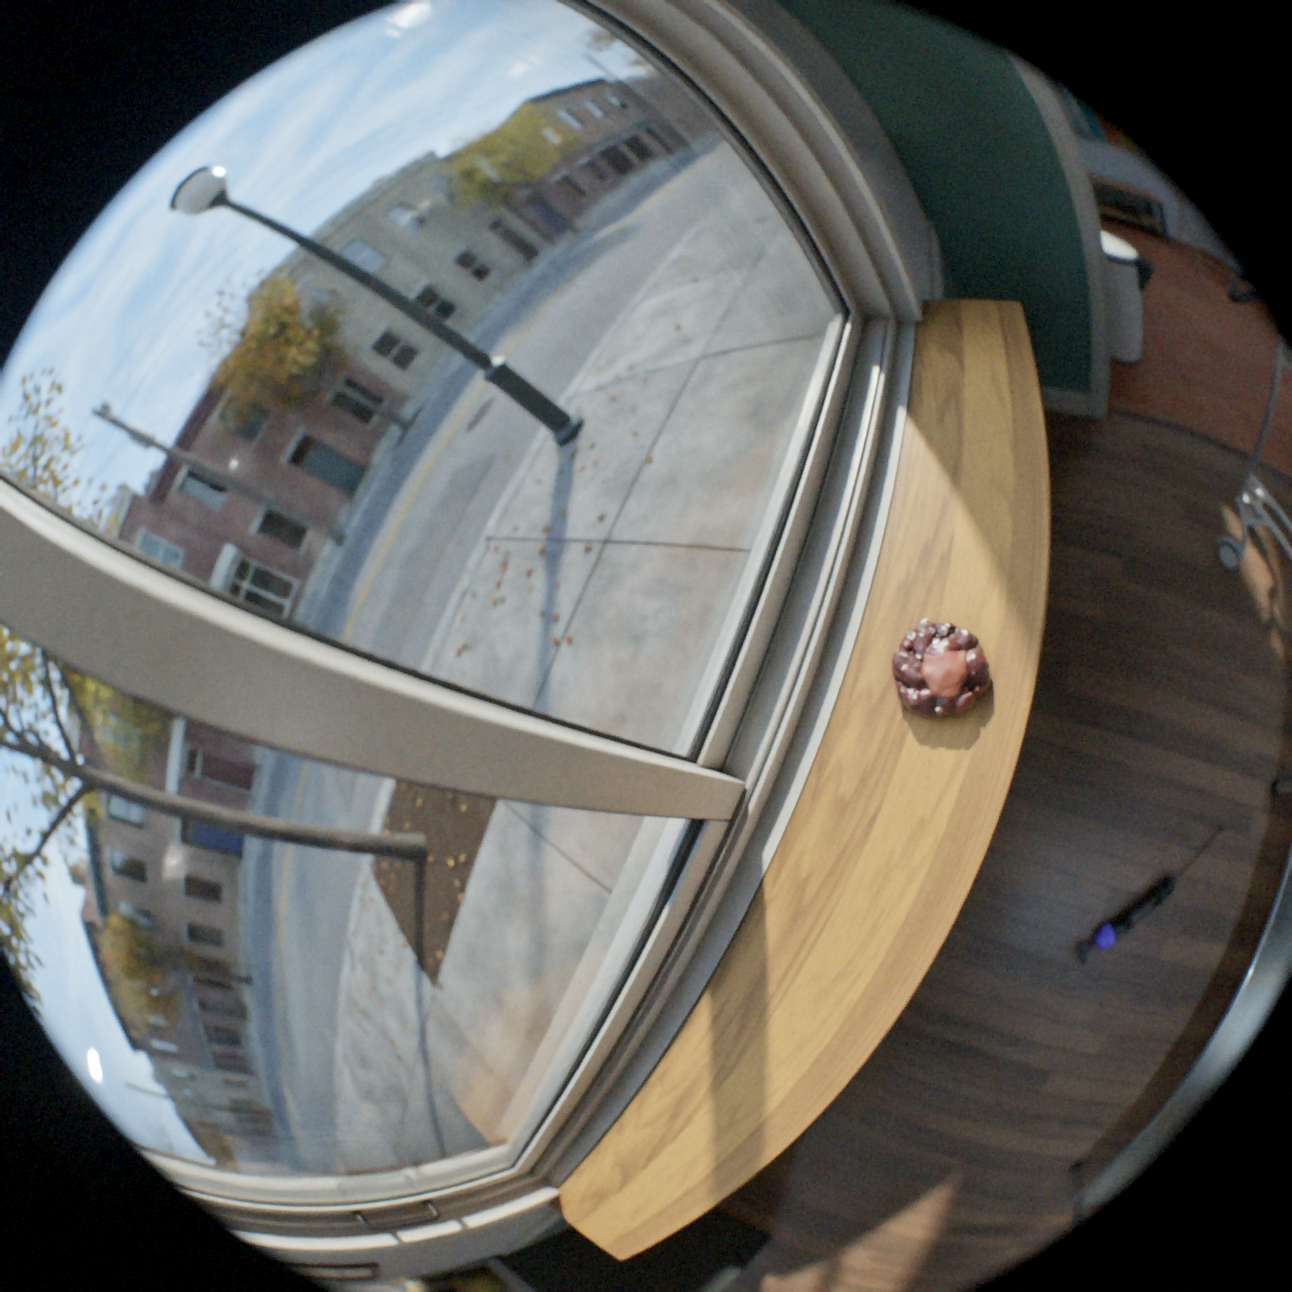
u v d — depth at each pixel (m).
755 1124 0.291
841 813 0.394
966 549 0.390
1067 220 0.332
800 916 0.378
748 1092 0.316
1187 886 0.429
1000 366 0.396
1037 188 0.304
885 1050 0.835
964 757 0.338
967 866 0.302
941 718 0.364
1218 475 0.504
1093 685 0.848
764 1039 0.340
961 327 0.446
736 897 0.424
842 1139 0.726
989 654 0.350
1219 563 0.535
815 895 0.378
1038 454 0.350
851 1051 0.286
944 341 0.461
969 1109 0.560
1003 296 0.781
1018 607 0.340
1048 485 0.338
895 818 0.360
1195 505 0.611
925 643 0.372
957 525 0.402
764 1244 0.490
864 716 0.412
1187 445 0.612
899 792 0.367
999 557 0.364
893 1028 0.858
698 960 0.419
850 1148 0.690
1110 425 0.880
